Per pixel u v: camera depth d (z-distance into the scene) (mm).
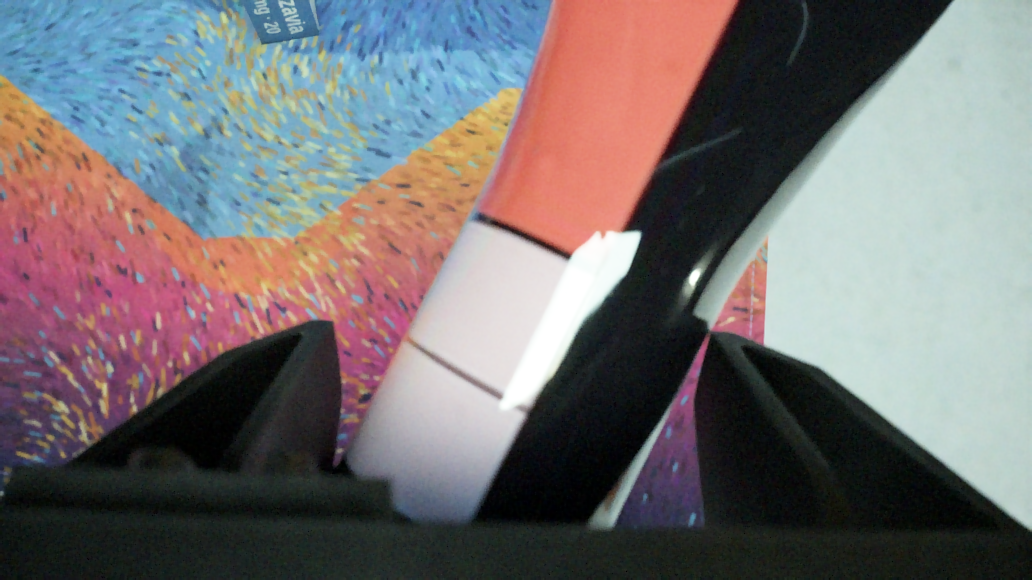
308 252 292
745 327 299
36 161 292
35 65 300
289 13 291
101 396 276
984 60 331
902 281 308
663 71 103
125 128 297
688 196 100
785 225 309
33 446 271
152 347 281
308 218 295
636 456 106
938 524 89
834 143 113
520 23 318
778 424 84
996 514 84
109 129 297
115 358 280
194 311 285
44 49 301
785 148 106
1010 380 303
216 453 100
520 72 313
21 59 300
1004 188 320
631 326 99
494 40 315
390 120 305
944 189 317
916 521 92
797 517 77
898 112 323
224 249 290
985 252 313
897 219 313
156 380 279
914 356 302
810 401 100
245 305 287
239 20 309
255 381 102
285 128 302
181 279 287
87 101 298
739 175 103
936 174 319
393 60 311
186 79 303
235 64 306
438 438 99
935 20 117
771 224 111
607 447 101
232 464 73
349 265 293
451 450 98
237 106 302
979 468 295
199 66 304
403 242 296
